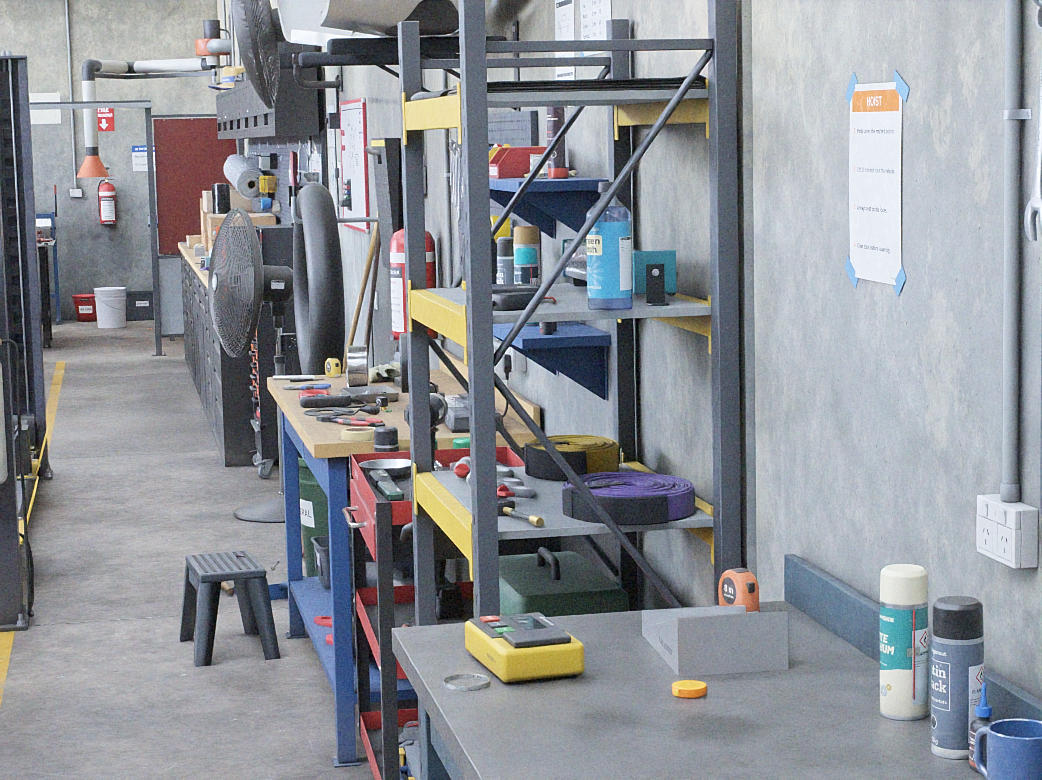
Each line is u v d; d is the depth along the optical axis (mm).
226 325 9048
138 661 6733
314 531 7377
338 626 5512
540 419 5585
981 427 2730
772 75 3513
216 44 17646
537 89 3713
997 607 2706
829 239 3273
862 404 3162
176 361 16019
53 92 19790
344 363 8506
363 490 4965
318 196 8101
